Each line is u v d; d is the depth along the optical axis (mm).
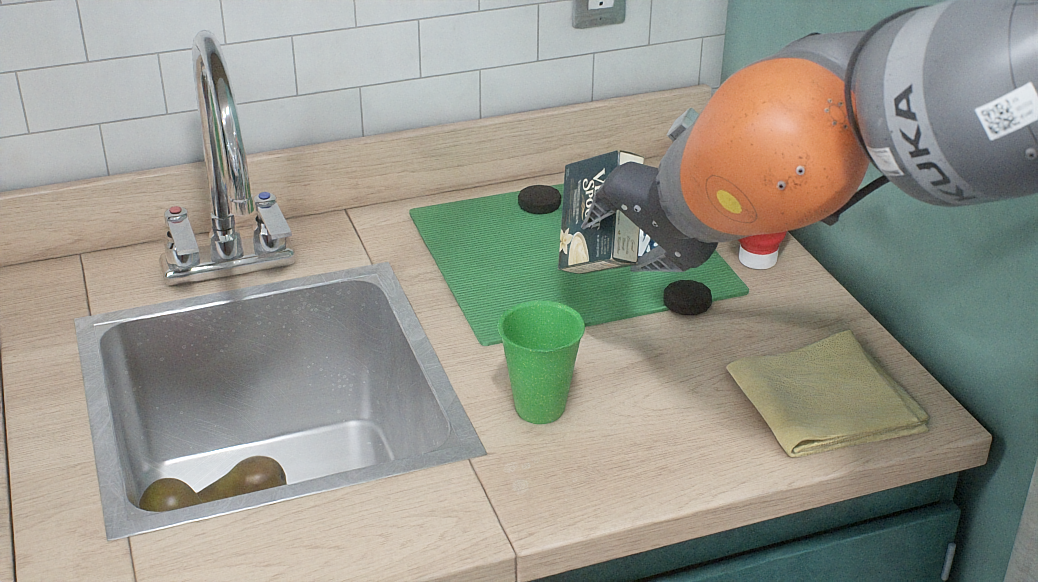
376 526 1247
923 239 1452
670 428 1365
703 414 1384
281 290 1564
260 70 1605
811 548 1385
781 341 1489
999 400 1378
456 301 1550
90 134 1576
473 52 1687
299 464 1619
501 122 1729
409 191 1736
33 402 1395
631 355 1467
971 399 1423
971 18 850
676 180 1115
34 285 1573
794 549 1384
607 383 1426
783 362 1435
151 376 1558
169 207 1635
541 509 1267
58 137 1565
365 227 1684
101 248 1633
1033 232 1281
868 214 1545
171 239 1554
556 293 1557
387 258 1625
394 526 1247
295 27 1592
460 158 1736
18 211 1574
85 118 1564
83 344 1475
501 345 1480
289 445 1647
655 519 1258
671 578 1349
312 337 1606
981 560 1460
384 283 1577
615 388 1419
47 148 1568
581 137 1782
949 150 858
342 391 1657
